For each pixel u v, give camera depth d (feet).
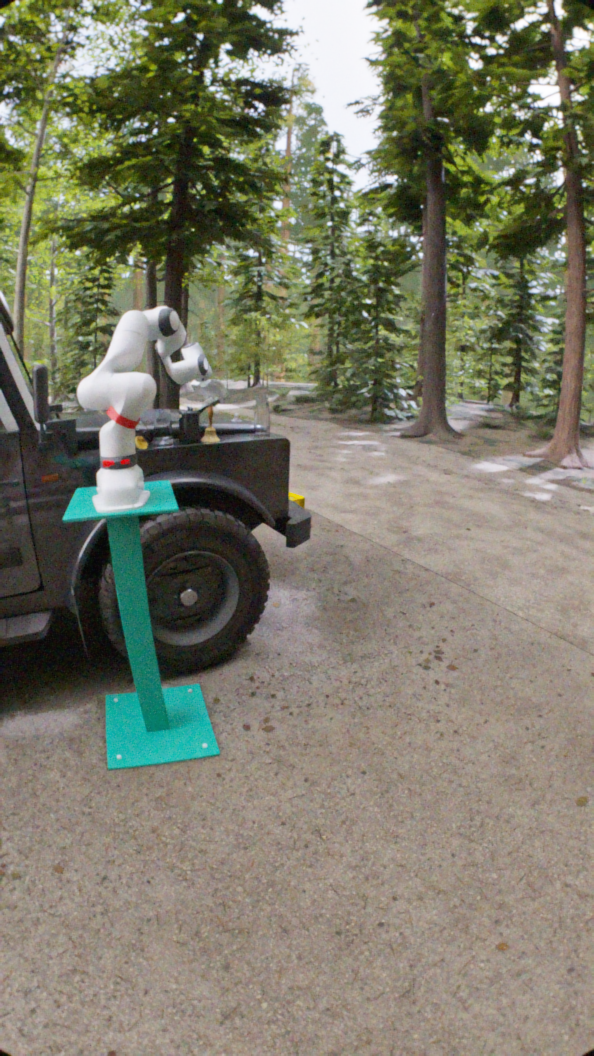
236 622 6.668
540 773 4.487
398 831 3.939
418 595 9.261
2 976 1.765
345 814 4.204
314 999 2.120
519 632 7.777
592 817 3.631
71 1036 1.471
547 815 3.832
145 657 4.822
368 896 3.168
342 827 4.029
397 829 3.966
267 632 7.809
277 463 6.753
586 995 1.681
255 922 2.878
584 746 4.786
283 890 3.248
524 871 3.179
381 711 5.898
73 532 5.332
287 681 6.528
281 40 15.818
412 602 8.969
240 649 7.274
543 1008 1.700
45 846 3.274
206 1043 1.664
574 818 3.691
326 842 3.836
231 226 22.855
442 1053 1.528
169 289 23.358
